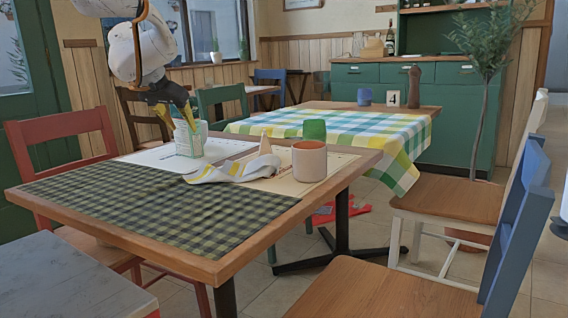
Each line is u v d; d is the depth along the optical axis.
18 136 1.196
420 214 1.363
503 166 3.073
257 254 0.598
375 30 3.330
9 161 2.088
